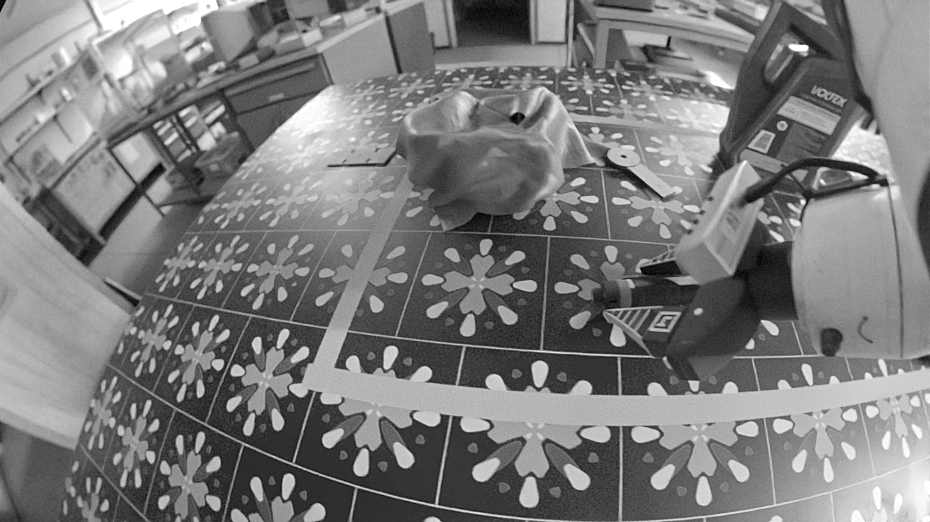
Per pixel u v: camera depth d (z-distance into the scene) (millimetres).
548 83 618
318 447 219
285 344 275
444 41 3181
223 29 951
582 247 337
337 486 201
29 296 238
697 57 3149
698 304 183
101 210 1518
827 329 111
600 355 266
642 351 266
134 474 169
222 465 198
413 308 299
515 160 369
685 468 206
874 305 89
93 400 206
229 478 192
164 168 2298
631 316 246
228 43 1018
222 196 452
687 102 575
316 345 275
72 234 1311
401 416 238
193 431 212
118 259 1460
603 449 220
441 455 220
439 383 255
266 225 387
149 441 195
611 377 254
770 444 207
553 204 379
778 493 182
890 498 150
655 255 329
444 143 352
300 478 202
